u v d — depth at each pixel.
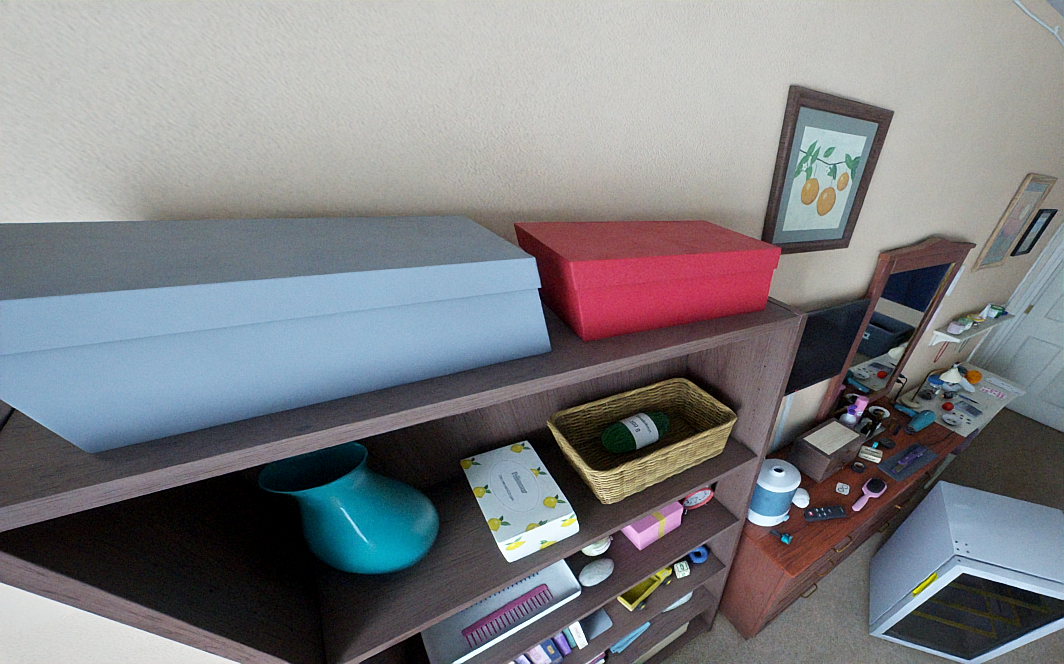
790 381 1.238
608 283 0.441
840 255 1.115
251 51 0.353
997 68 1.030
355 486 0.475
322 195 0.433
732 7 0.566
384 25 0.389
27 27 0.291
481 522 0.671
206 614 0.356
